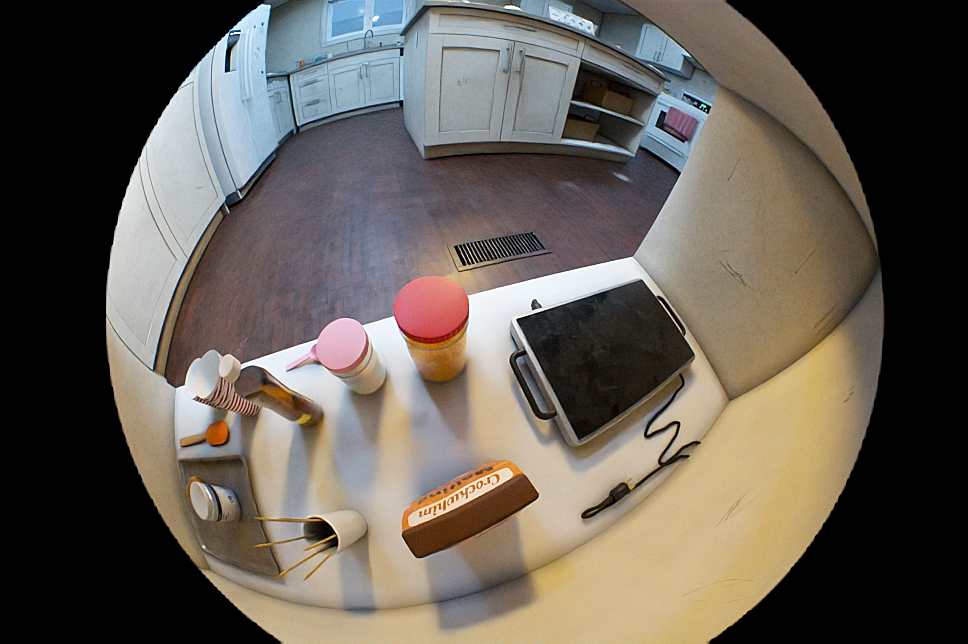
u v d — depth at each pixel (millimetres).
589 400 386
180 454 160
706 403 436
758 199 272
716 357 480
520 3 1453
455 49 678
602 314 493
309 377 379
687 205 459
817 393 119
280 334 531
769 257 290
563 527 294
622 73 927
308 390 365
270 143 1128
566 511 310
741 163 275
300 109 1648
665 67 1598
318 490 271
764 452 161
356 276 674
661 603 70
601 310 499
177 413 212
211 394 195
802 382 180
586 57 821
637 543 199
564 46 755
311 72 1306
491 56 757
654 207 1248
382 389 395
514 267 760
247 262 658
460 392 413
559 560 252
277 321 550
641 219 1103
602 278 614
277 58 985
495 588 219
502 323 500
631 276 638
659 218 556
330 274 667
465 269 728
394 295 651
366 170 1090
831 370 105
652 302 537
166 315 366
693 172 404
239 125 626
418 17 568
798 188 163
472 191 1003
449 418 385
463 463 346
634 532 231
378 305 627
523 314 474
